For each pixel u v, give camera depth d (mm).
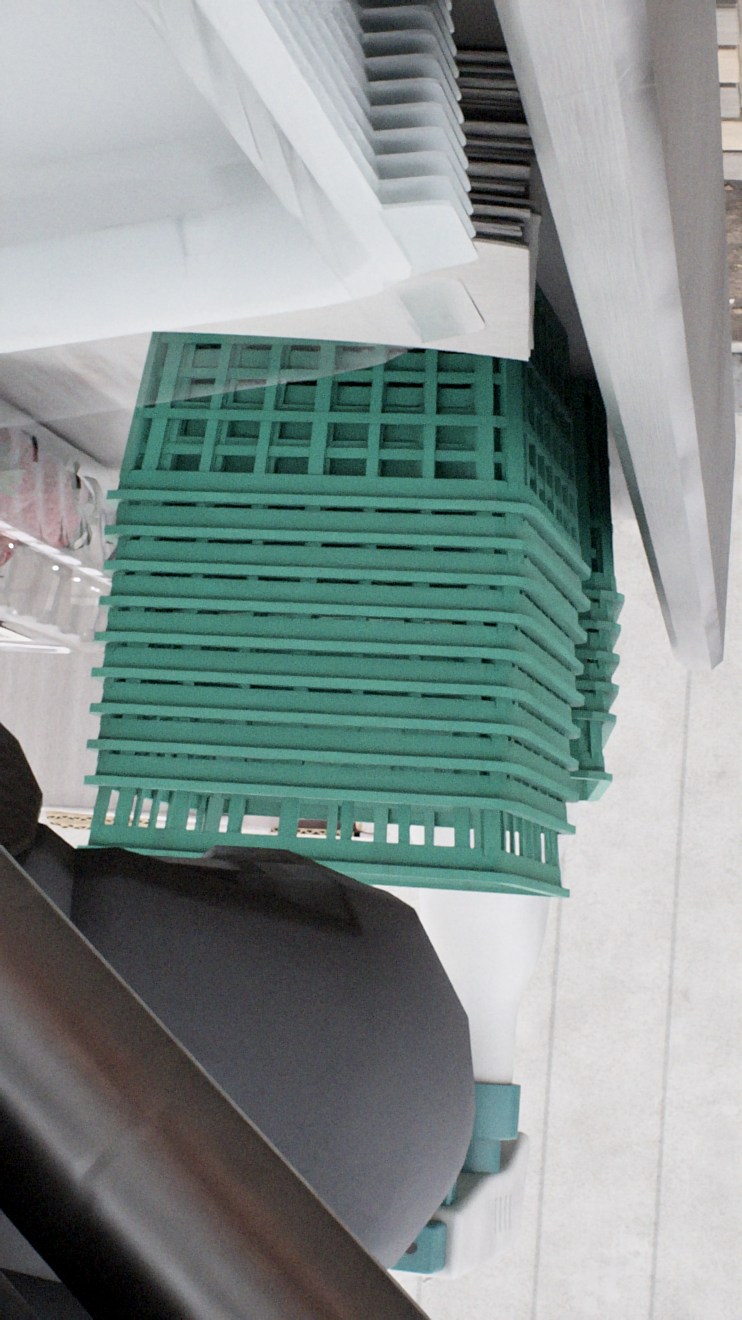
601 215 379
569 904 4176
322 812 688
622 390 493
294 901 61
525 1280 4114
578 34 306
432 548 590
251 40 285
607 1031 4141
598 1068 4136
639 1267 4088
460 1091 62
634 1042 4132
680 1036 4122
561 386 662
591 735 711
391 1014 60
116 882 58
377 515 593
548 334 675
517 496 588
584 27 303
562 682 635
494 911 853
